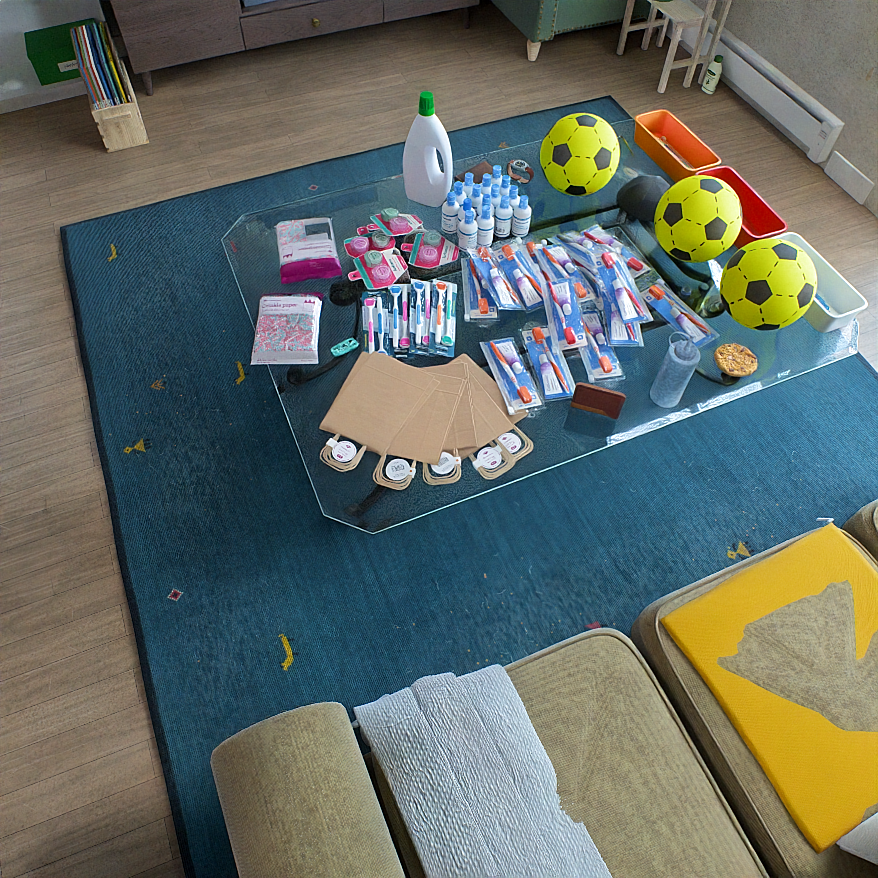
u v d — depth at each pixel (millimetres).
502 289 1593
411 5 2921
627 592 1689
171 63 2724
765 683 1158
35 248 2326
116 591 1677
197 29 2663
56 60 2680
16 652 1591
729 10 2783
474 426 1405
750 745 1109
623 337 1527
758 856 1067
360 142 2661
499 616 1653
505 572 1713
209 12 2631
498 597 1678
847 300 1592
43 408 1967
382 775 1097
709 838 1037
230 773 911
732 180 1809
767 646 1192
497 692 1136
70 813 1411
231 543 1744
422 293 1622
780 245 1457
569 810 1050
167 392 1994
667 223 1602
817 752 1098
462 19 3123
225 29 2704
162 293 2207
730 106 2846
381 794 1103
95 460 1877
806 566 1271
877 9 2209
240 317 2154
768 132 2751
